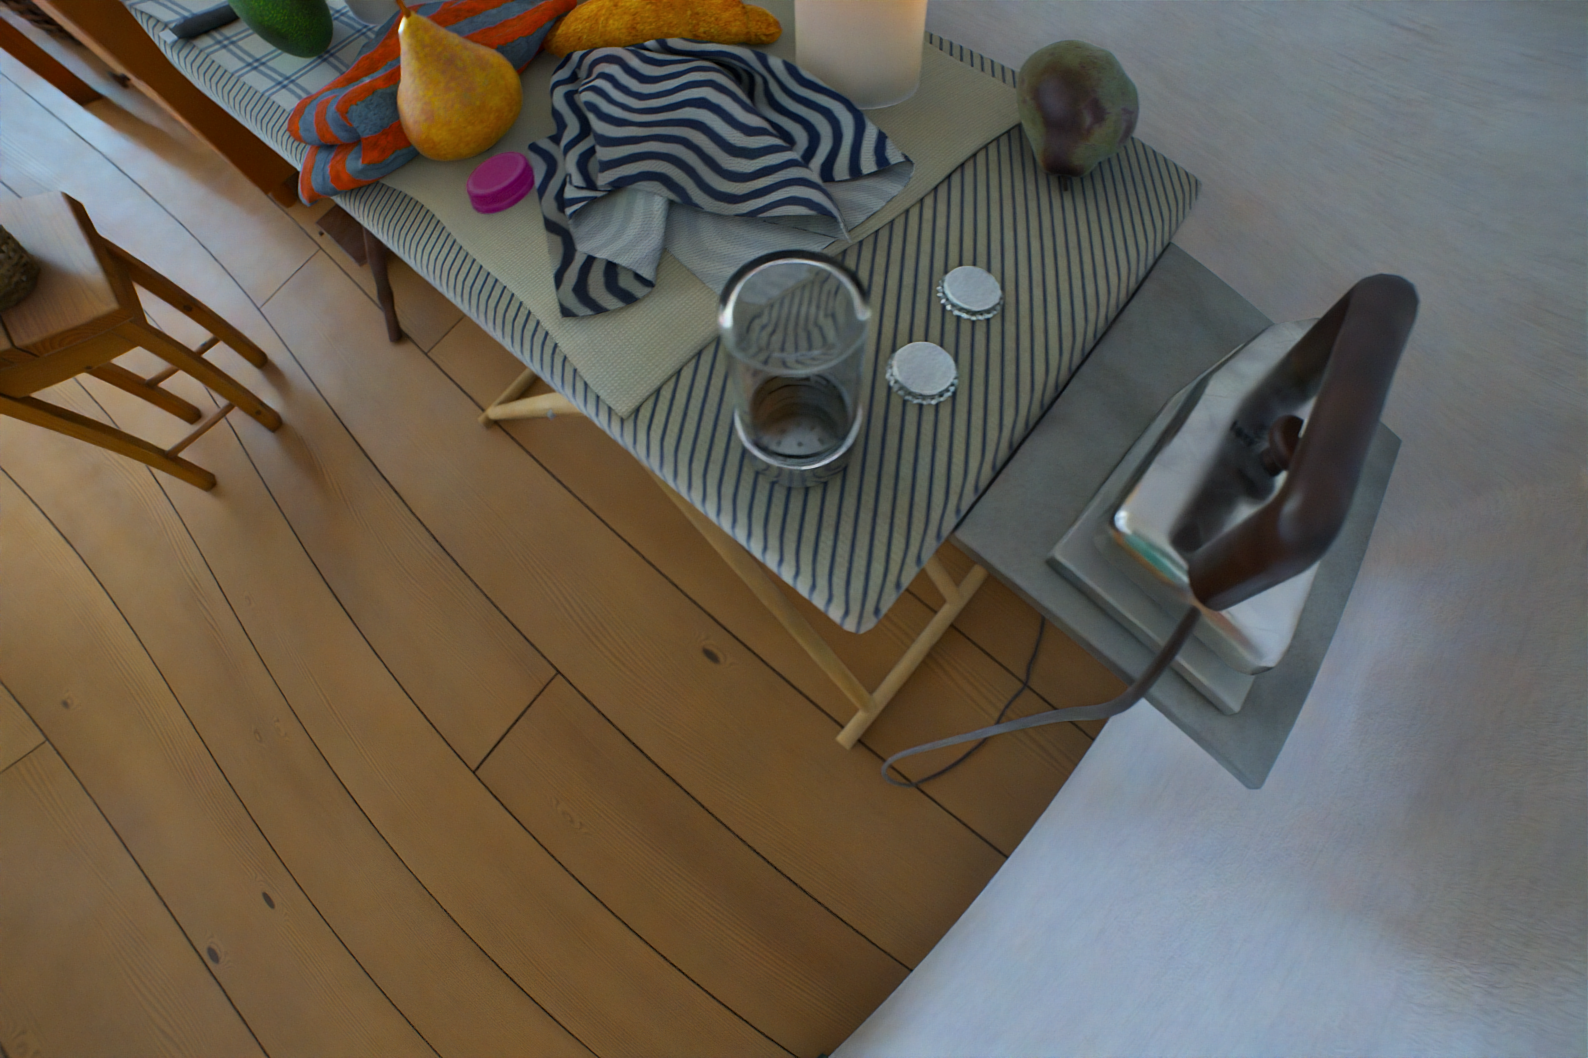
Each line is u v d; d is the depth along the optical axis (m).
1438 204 0.312
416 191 0.344
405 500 1.202
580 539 1.175
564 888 1.006
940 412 0.292
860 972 0.968
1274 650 0.231
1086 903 0.667
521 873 1.011
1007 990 0.656
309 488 1.216
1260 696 0.272
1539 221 0.295
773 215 0.308
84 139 1.586
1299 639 0.279
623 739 1.078
